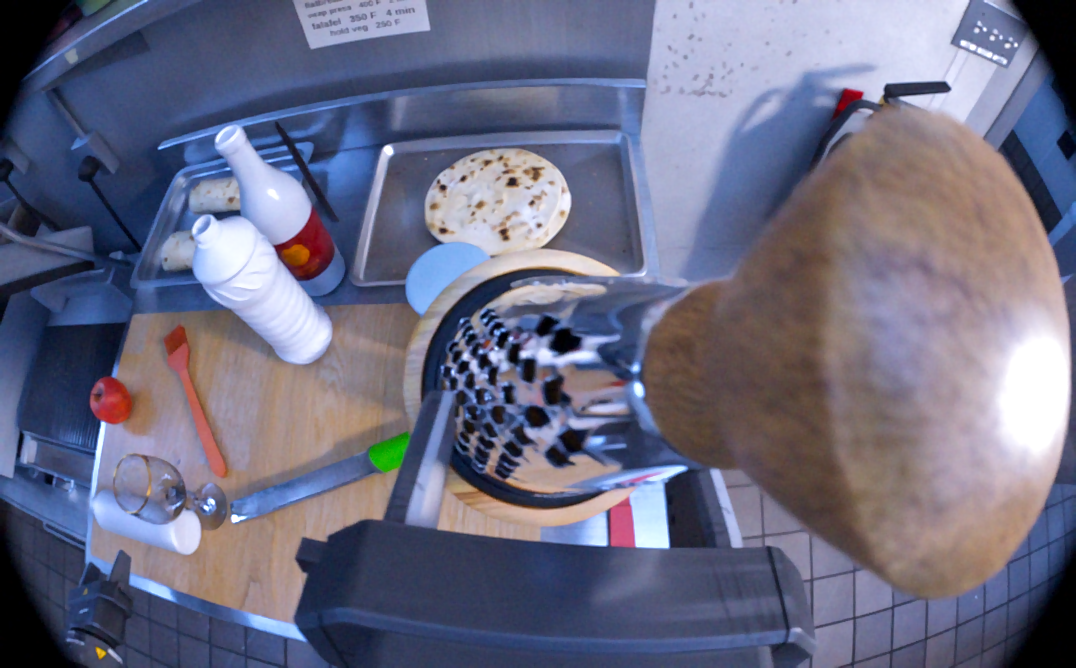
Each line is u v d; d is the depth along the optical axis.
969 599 1.106
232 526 0.526
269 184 0.486
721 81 0.701
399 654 0.076
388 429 0.576
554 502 0.206
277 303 0.500
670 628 0.083
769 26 0.591
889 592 1.179
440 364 0.198
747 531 1.321
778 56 0.638
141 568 0.494
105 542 0.506
